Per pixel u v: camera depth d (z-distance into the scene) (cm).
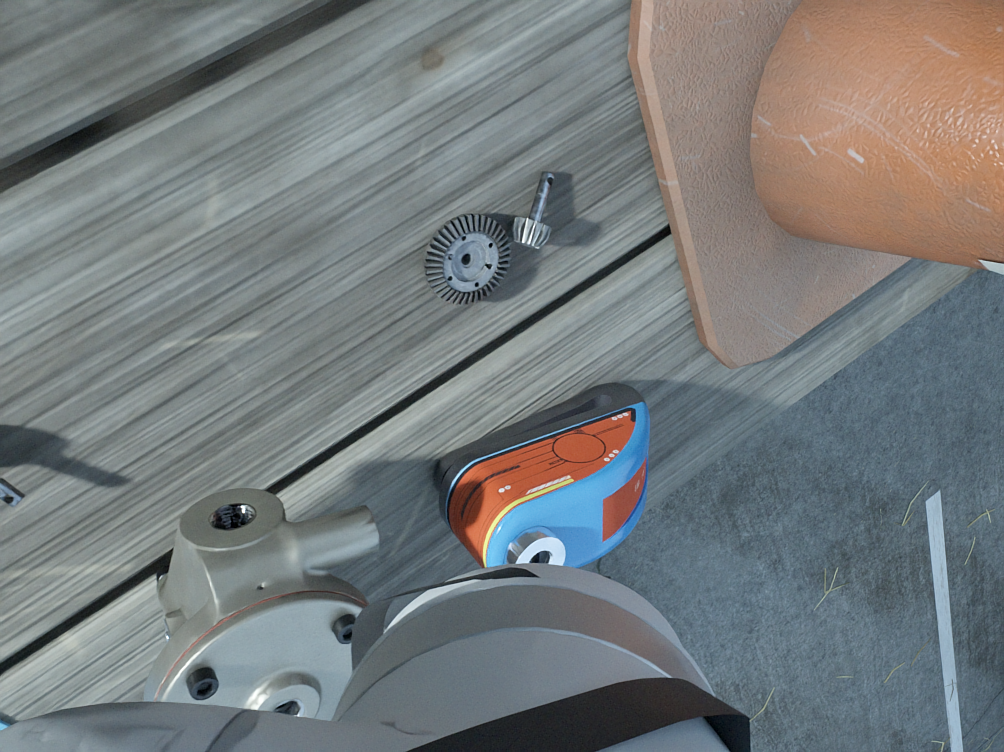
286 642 27.4
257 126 28.7
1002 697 246.9
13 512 30.0
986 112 30.3
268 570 27.6
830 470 164.8
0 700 32.5
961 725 241.2
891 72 32.7
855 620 191.7
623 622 16.1
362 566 38.1
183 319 30.0
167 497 32.4
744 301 41.3
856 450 166.2
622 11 33.4
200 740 11.0
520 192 34.4
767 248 40.6
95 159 26.9
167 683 26.1
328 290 32.1
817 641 187.5
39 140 26.0
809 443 158.3
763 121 36.7
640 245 40.0
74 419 29.7
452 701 12.9
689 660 16.9
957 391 174.5
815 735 203.6
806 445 158.2
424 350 35.2
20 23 24.7
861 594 188.5
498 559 33.0
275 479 34.3
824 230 38.2
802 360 47.1
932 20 32.3
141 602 33.6
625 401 38.8
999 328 172.5
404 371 35.1
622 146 35.9
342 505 36.3
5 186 27.1
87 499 31.0
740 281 40.6
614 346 40.1
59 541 31.1
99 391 29.7
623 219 37.4
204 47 27.0
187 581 29.0
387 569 38.9
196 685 25.8
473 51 31.2
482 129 32.5
